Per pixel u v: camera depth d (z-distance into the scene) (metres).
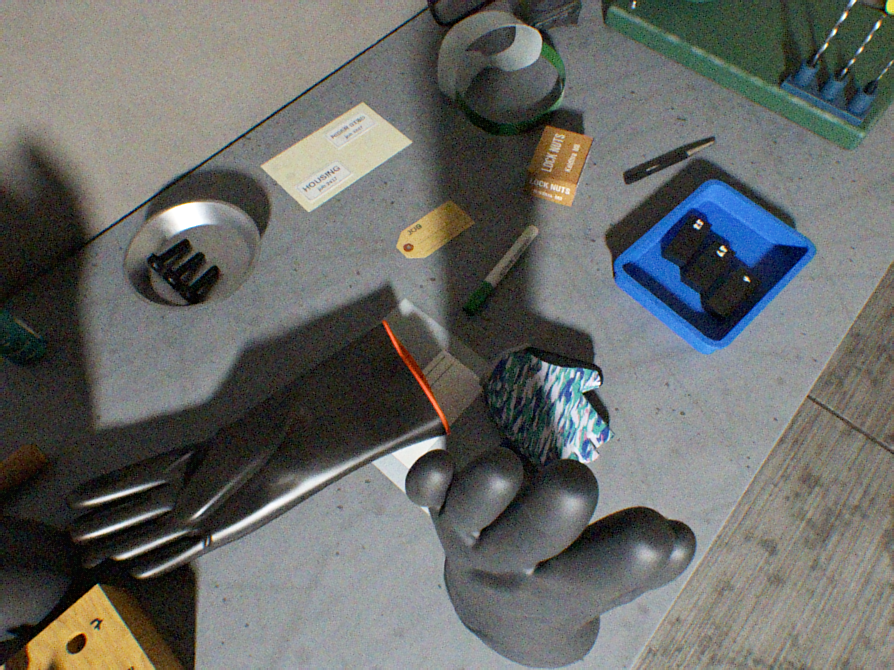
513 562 0.266
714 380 0.613
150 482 0.529
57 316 0.647
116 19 0.579
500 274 0.659
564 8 0.849
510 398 0.567
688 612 1.322
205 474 0.499
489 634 0.423
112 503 0.525
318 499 0.555
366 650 0.497
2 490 0.543
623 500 0.556
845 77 0.729
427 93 0.814
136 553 0.502
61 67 0.567
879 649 1.289
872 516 1.421
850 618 1.317
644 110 0.800
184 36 0.643
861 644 1.293
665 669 1.270
